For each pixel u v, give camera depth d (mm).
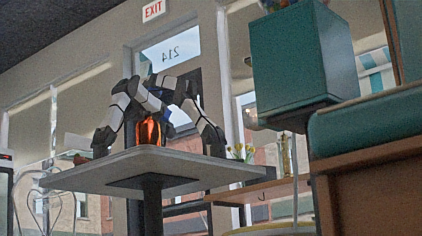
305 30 1341
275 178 3851
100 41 5822
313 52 1315
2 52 6552
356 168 765
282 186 3584
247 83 4554
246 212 4369
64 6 5679
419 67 1114
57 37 6318
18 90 6760
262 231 1737
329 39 1358
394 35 1245
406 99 688
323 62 1294
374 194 742
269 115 1364
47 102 6423
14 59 6779
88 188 2360
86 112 5875
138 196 2614
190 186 2465
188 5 5060
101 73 5844
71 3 5628
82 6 5713
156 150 1881
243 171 2246
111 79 5572
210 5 4880
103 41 5787
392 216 719
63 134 6076
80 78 6079
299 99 1315
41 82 6434
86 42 5987
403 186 718
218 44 4738
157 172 2149
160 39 5410
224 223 4325
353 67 1436
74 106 6044
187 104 2365
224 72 4703
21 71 6803
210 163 2074
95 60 5869
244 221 4103
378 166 747
